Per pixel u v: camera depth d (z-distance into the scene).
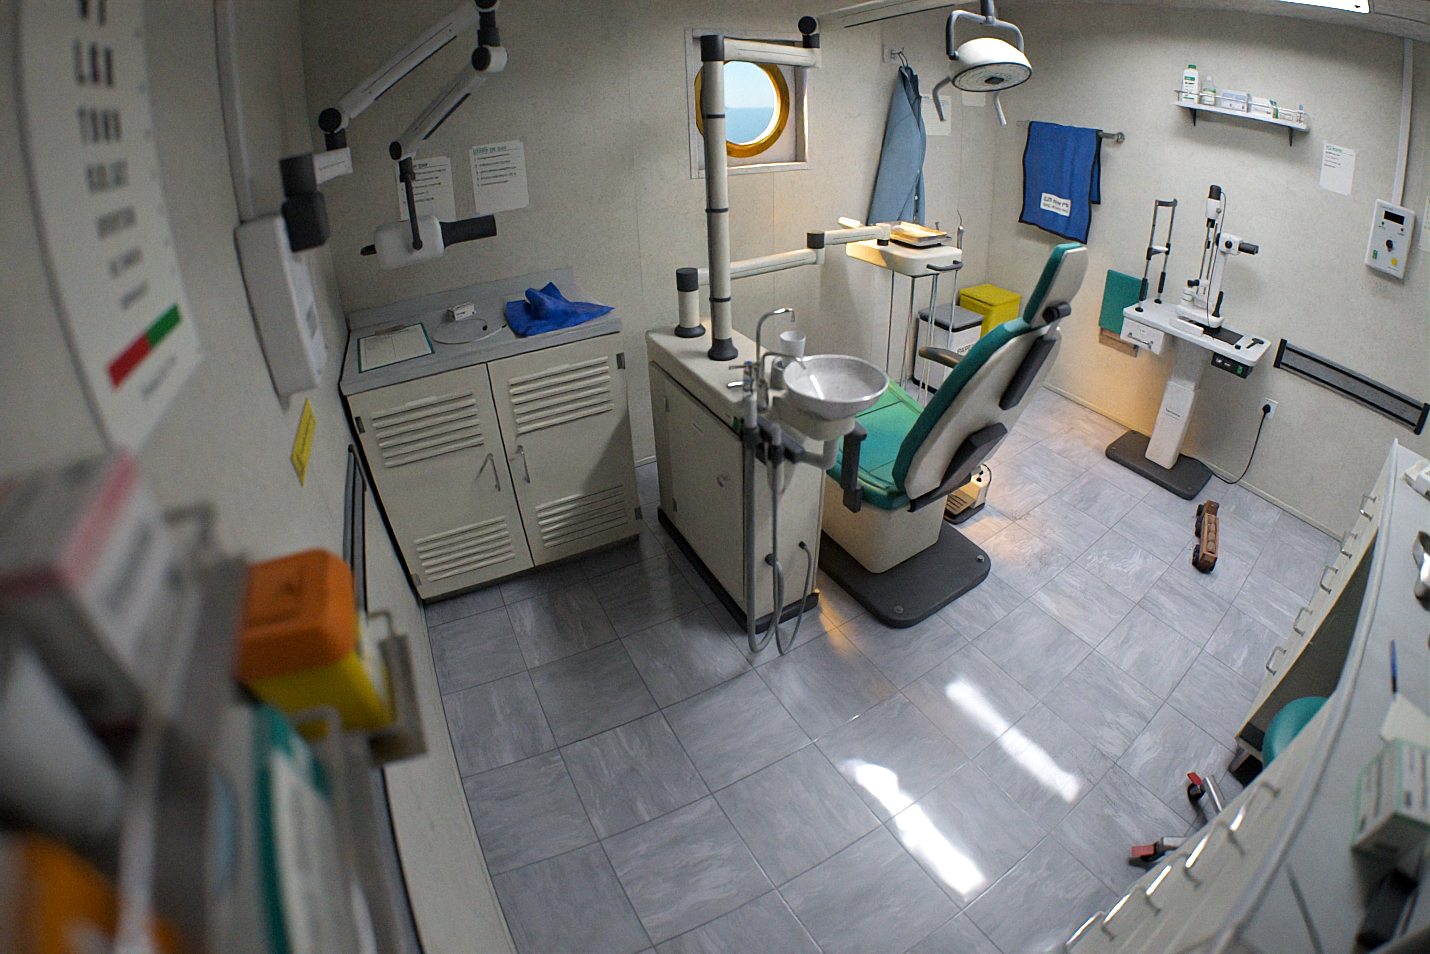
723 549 1.737
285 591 0.458
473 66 1.229
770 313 1.463
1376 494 0.821
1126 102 2.223
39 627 0.130
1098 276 2.645
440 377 1.556
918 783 1.210
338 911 0.221
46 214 0.250
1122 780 1.068
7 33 0.173
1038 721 1.308
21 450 0.206
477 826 1.127
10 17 0.171
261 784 0.242
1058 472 2.368
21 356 0.219
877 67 2.468
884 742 1.340
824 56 2.326
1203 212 2.032
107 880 0.092
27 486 0.170
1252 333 1.929
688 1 1.982
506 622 1.789
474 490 1.721
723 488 1.631
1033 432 2.688
